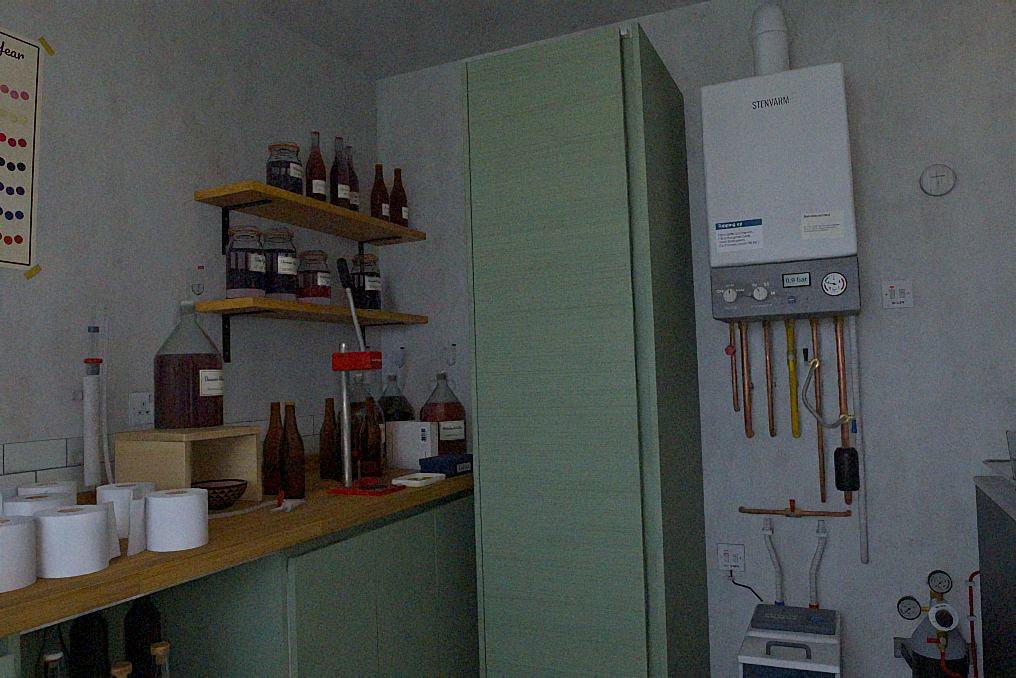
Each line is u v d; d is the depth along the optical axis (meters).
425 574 2.039
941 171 2.100
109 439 1.823
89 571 1.179
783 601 2.207
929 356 2.124
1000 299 2.051
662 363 1.943
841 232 1.969
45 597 1.047
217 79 2.228
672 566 1.926
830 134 1.990
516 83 2.074
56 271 1.726
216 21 2.234
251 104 2.357
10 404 1.608
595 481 1.926
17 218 1.644
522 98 2.064
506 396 2.047
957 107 2.116
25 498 1.362
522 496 2.014
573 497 1.951
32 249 1.673
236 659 1.599
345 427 2.023
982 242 2.076
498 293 2.071
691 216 2.444
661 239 2.019
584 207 1.971
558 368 1.984
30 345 1.658
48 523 1.157
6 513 1.320
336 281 2.714
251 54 2.367
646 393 1.925
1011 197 2.048
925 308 2.134
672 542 1.940
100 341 1.824
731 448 2.358
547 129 2.027
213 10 2.224
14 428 1.613
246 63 2.345
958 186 2.108
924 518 2.111
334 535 1.764
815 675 1.917
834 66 1.991
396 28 2.574
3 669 1.002
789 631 2.006
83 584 1.113
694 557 2.198
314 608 1.612
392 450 2.520
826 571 2.219
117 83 1.904
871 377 2.190
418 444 2.440
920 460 2.123
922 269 2.141
